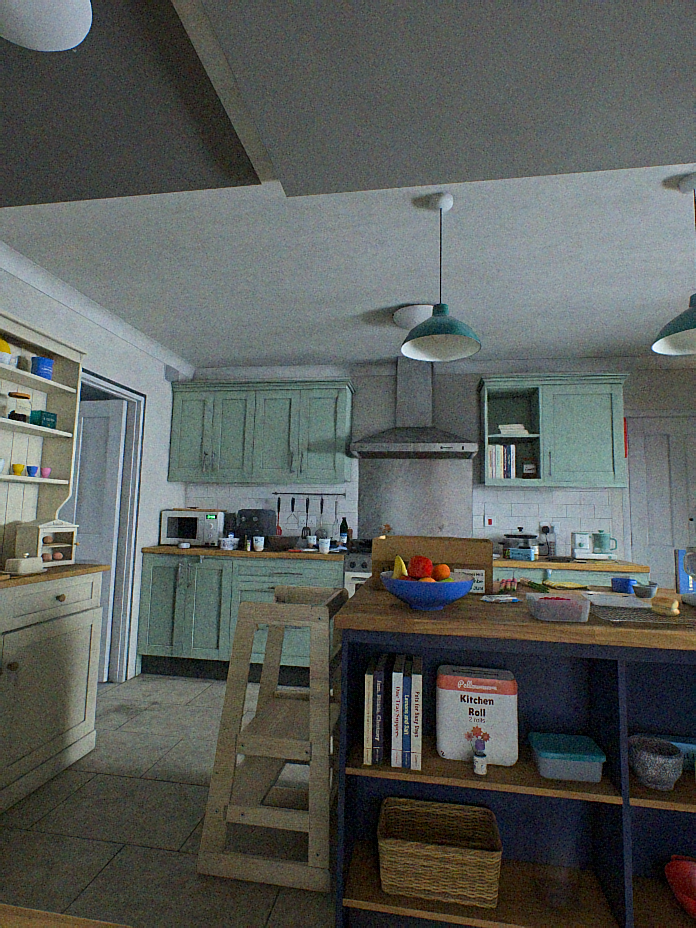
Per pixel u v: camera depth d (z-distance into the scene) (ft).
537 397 11.663
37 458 8.418
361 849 4.867
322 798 5.108
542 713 4.868
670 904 4.261
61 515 11.526
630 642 4.018
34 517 8.362
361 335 10.996
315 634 5.298
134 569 11.346
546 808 4.774
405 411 12.153
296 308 9.624
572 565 10.031
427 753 4.634
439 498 12.586
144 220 6.809
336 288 8.729
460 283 8.432
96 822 6.045
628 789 3.982
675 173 5.645
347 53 4.053
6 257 7.737
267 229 6.956
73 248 7.589
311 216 6.627
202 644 11.199
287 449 12.322
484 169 5.368
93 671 7.874
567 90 4.354
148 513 11.883
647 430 12.020
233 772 5.289
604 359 12.147
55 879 5.104
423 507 12.627
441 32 3.859
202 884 5.083
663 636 3.984
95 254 7.753
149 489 11.919
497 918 4.069
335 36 3.911
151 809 6.332
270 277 8.378
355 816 5.009
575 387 11.341
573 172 5.382
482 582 5.679
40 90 4.714
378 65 4.155
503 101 4.485
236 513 13.396
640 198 6.097
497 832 4.421
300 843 5.749
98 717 9.074
